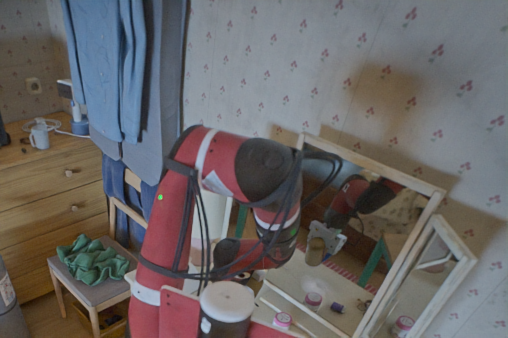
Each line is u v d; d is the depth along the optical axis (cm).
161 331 76.4
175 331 73.9
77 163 209.2
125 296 205.1
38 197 206.4
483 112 89.8
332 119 114.0
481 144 91.9
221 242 108.6
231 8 123.1
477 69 88.3
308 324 142.9
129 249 246.6
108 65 151.9
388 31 96.1
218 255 108.3
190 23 136.9
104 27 146.7
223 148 68.3
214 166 69.3
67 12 154.6
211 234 147.8
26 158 189.7
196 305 67.0
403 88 97.9
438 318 116.3
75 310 235.1
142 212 206.0
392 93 100.0
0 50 195.7
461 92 90.9
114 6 132.9
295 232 87.3
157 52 137.4
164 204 75.1
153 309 83.1
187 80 149.1
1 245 209.1
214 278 72.0
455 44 89.2
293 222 81.6
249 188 68.0
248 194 69.0
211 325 60.0
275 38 116.4
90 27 148.9
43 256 229.7
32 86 210.7
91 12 146.1
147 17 133.5
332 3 102.3
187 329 71.9
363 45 100.6
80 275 194.2
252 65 125.8
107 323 237.6
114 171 197.1
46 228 220.2
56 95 223.5
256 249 105.9
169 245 77.9
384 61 98.6
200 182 72.7
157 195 76.0
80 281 199.9
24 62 204.6
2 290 191.8
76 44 161.7
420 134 99.2
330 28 104.6
